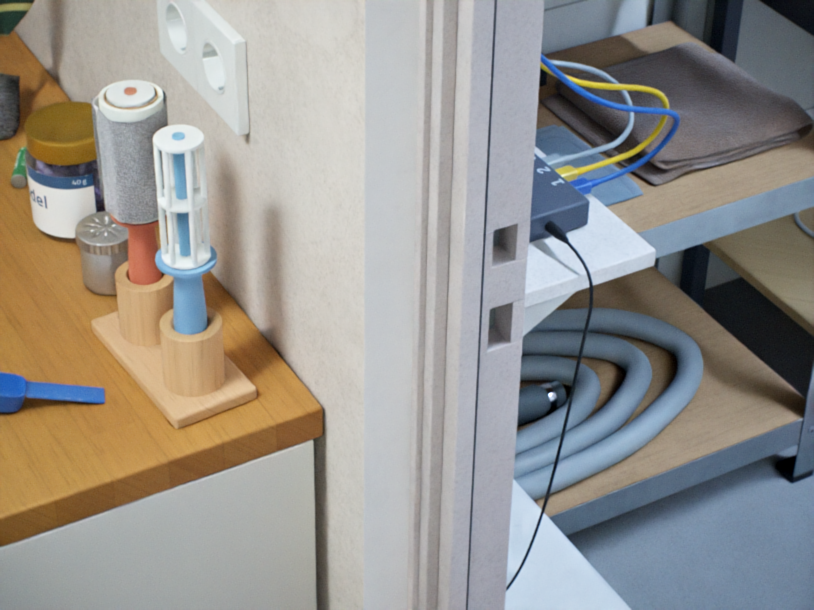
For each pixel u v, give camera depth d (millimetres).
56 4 1798
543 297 1666
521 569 1896
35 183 1605
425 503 1458
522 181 1312
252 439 1436
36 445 1414
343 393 1419
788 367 2937
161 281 1475
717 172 2381
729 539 2619
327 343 1419
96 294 1571
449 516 1454
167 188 1342
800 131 2450
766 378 2720
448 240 1315
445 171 1279
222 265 1583
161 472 1406
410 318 1365
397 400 1405
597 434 2569
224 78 1460
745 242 2914
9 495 1369
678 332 2745
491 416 1427
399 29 1220
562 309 2849
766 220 2376
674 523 2644
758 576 2561
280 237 1444
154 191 1413
